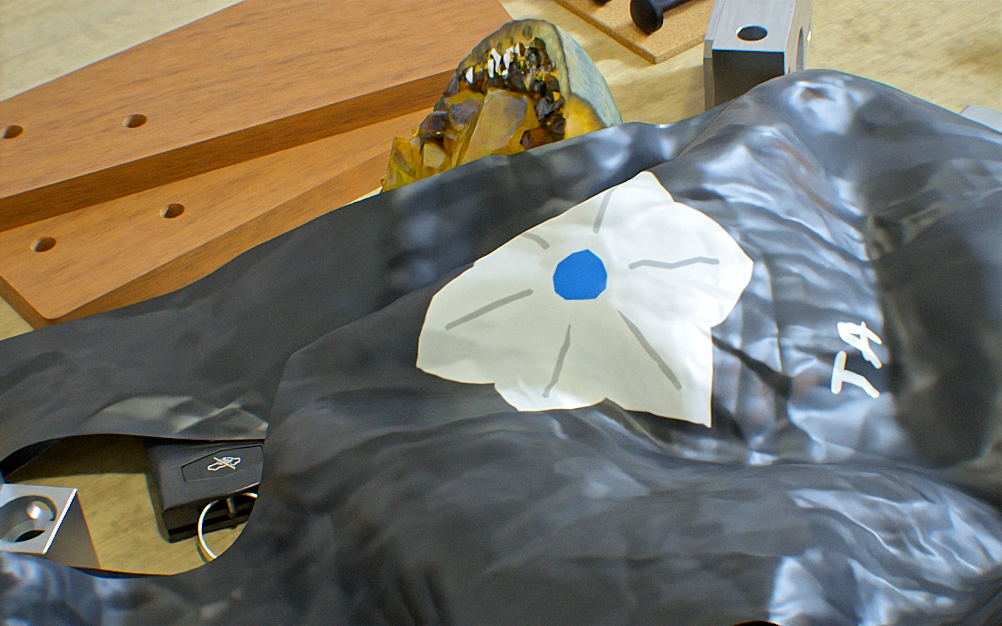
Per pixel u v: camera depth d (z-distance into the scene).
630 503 0.457
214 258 0.619
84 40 0.738
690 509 0.446
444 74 0.655
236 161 0.645
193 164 0.640
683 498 0.453
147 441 0.545
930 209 0.536
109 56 0.681
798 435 0.505
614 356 0.499
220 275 0.566
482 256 0.547
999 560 0.475
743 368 0.501
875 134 0.560
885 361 0.522
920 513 0.469
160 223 0.624
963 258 0.525
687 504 0.448
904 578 0.453
